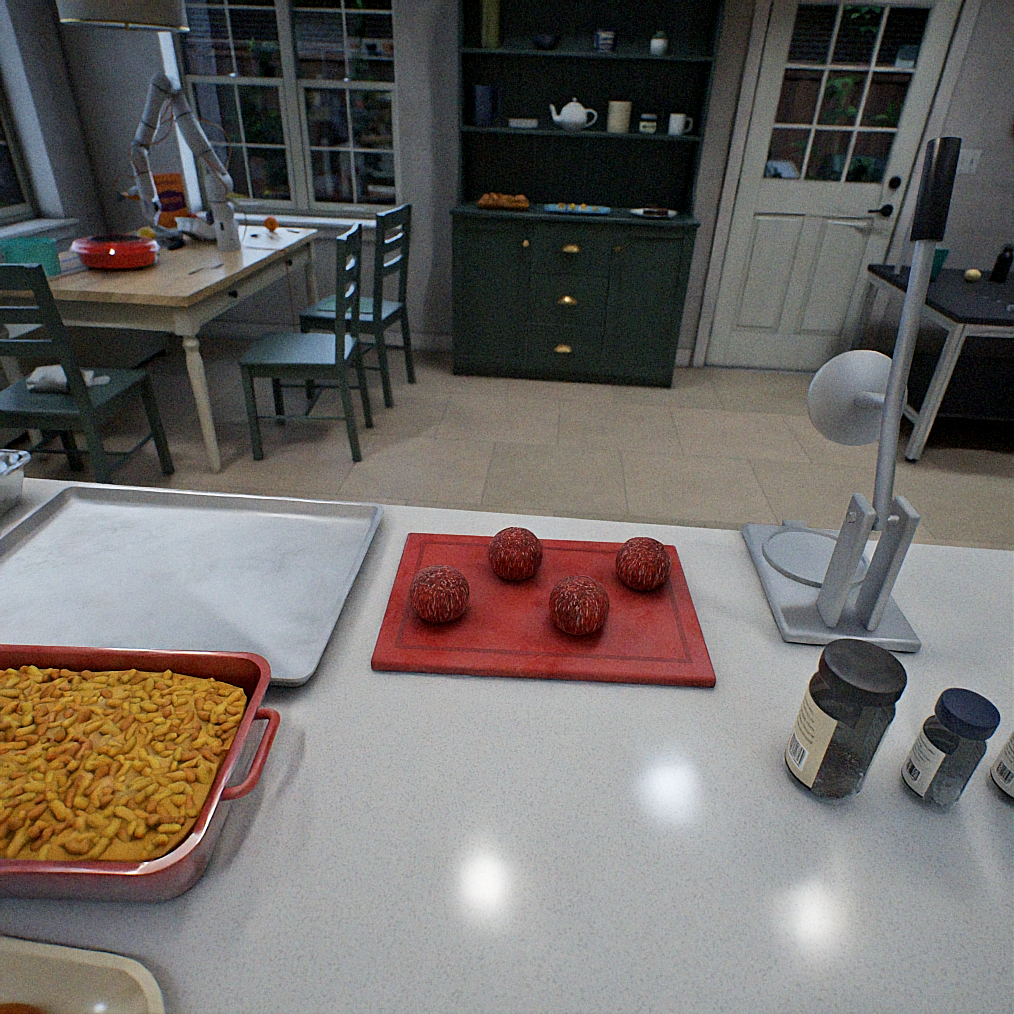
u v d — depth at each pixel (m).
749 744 0.656
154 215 3.223
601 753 0.641
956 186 3.750
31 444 3.138
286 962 0.479
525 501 2.851
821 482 3.086
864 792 0.615
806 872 0.549
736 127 3.684
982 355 4.194
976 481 3.147
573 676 0.715
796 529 0.950
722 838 0.571
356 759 0.626
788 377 4.268
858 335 3.996
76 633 0.753
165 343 4.188
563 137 3.762
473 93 3.578
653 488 2.985
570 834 0.570
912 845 0.572
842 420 0.806
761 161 3.772
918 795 0.599
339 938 0.494
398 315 3.697
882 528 0.724
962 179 3.731
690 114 3.657
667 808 0.594
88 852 0.493
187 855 0.482
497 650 0.735
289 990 0.464
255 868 0.536
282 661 0.727
